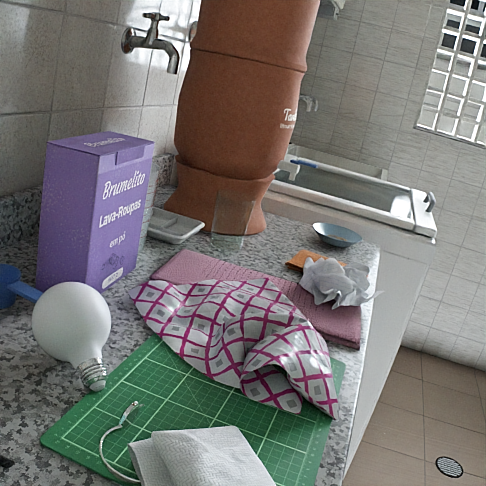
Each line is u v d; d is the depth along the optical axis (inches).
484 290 93.84
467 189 90.05
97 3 30.10
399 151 92.26
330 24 89.77
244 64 33.35
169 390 19.09
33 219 29.77
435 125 89.98
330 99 93.68
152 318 23.61
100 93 34.04
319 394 19.15
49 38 27.05
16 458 14.21
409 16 84.96
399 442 71.97
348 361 24.10
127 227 26.27
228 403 19.09
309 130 96.54
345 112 93.47
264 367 20.68
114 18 32.49
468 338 97.32
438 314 98.06
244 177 37.17
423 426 76.81
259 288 28.66
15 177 28.23
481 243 91.76
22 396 16.92
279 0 32.01
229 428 16.61
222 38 33.35
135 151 24.34
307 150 95.12
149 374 19.78
